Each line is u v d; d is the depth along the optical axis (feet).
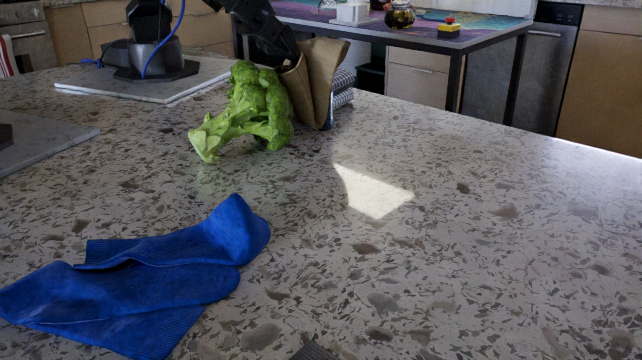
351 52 14.420
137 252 1.659
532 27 8.668
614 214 1.970
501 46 9.182
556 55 8.553
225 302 1.552
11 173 2.422
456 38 6.586
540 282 1.607
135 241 1.818
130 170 2.425
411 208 2.044
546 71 8.769
